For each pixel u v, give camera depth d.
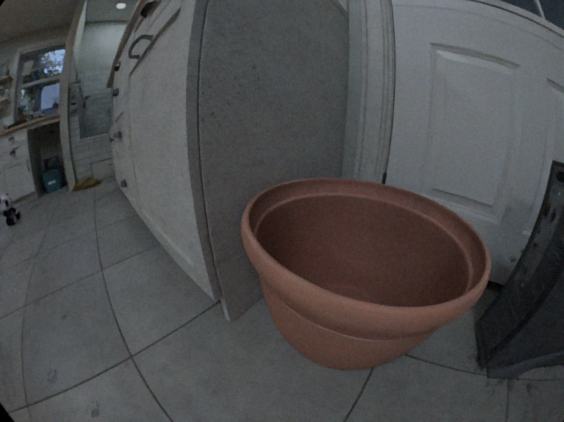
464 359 0.239
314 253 0.505
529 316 0.127
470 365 0.216
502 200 0.379
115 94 0.602
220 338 0.357
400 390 0.228
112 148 1.075
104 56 1.429
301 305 0.152
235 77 0.256
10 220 0.427
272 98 0.334
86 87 1.413
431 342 0.316
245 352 0.333
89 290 0.369
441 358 0.267
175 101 0.228
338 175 0.699
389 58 0.466
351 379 0.273
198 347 0.325
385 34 0.434
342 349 0.177
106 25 1.168
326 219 0.494
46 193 1.140
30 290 0.223
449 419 0.123
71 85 0.904
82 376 0.140
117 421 0.100
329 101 0.511
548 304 0.094
